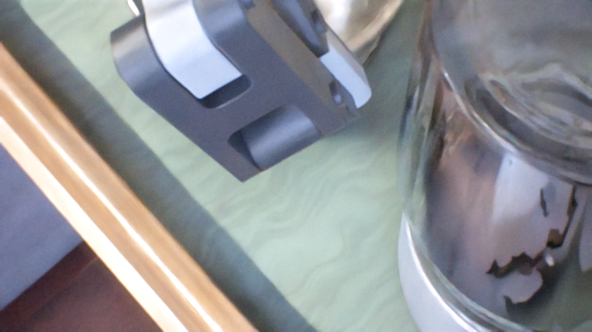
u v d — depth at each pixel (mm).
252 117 317
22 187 1353
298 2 339
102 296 1488
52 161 671
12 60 680
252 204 681
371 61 716
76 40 716
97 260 1505
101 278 1497
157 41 290
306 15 341
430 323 638
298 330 655
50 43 715
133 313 1481
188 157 690
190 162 689
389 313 660
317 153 693
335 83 333
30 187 1363
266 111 317
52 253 1460
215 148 322
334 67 369
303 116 331
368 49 640
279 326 655
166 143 693
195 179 686
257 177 687
